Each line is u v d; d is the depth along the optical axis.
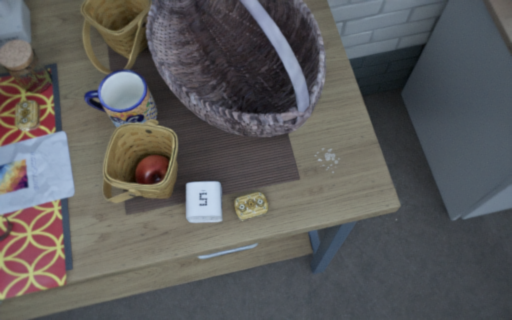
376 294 1.693
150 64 1.003
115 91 0.928
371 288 1.702
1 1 0.967
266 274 1.723
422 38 1.706
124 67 1.000
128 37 0.926
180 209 0.884
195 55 0.965
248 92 0.938
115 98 0.941
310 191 0.896
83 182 0.906
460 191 1.676
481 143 1.478
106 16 0.979
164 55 0.907
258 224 0.872
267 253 1.604
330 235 1.245
